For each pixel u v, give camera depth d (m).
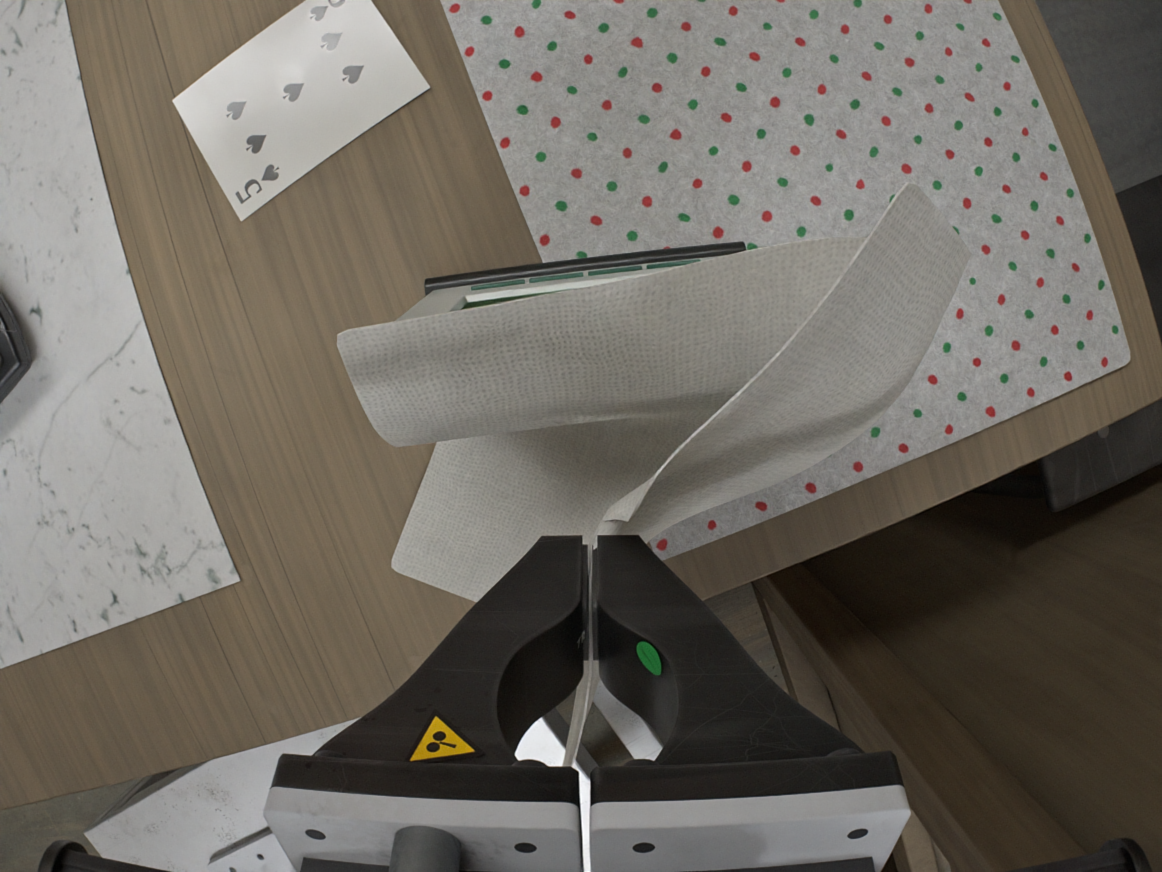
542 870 0.108
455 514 0.318
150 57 0.306
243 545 0.322
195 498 0.320
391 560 0.321
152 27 0.305
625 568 0.162
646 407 0.215
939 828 0.408
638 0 0.299
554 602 0.154
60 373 0.317
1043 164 0.301
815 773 0.107
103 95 0.308
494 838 0.103
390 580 0.322
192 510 0.320
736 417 0.161
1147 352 0.309
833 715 1.002
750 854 0.106
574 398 0.208
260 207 0.311
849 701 0.594
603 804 0.104
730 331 0.197
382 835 0.104
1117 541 0.646
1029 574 0.674
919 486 0.316
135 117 0.309
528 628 0.148
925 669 0.601
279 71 0.305
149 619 0.326
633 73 0.301
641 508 0.186
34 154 0.309
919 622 0.686
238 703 0.328
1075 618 0.561
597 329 0.192
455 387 0.200
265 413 0.318
